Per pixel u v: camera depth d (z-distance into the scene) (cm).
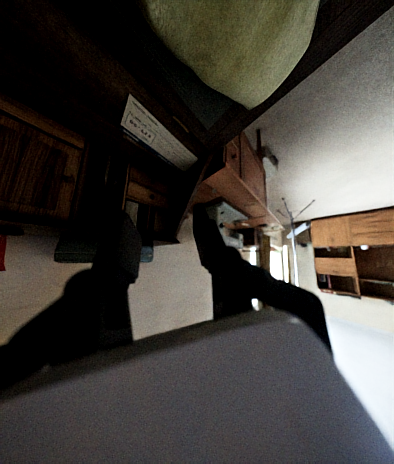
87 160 35.1
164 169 43.4
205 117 26.7
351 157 114.8
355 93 71.2
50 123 27.9
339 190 168.6
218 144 33.1
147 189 44.6
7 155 23.4
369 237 217.8
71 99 24.4
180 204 45.1
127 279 6.4
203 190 55.4
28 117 25.8
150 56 18.8
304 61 18.8
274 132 94.7
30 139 25.5
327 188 165.0
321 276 272.2
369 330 227.3
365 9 14.8
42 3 15.1
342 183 153.3
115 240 5.7
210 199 63.8
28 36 17.4
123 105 25.1
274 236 260.7
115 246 5.5
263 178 81.5
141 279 60.2
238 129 29.1
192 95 23.2
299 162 122.9
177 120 27.2
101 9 15.3
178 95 23.3
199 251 8.2
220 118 26.9
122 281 5.9
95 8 15.3
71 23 16.3
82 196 36.9
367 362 154.5
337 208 226.0
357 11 14.9
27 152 25.1
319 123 87.4
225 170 42.2
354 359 158.5
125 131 30.1
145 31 16.7
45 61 19.7
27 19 16.1
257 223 104.5
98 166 43.1
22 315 35.3
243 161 55.6
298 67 19.4
